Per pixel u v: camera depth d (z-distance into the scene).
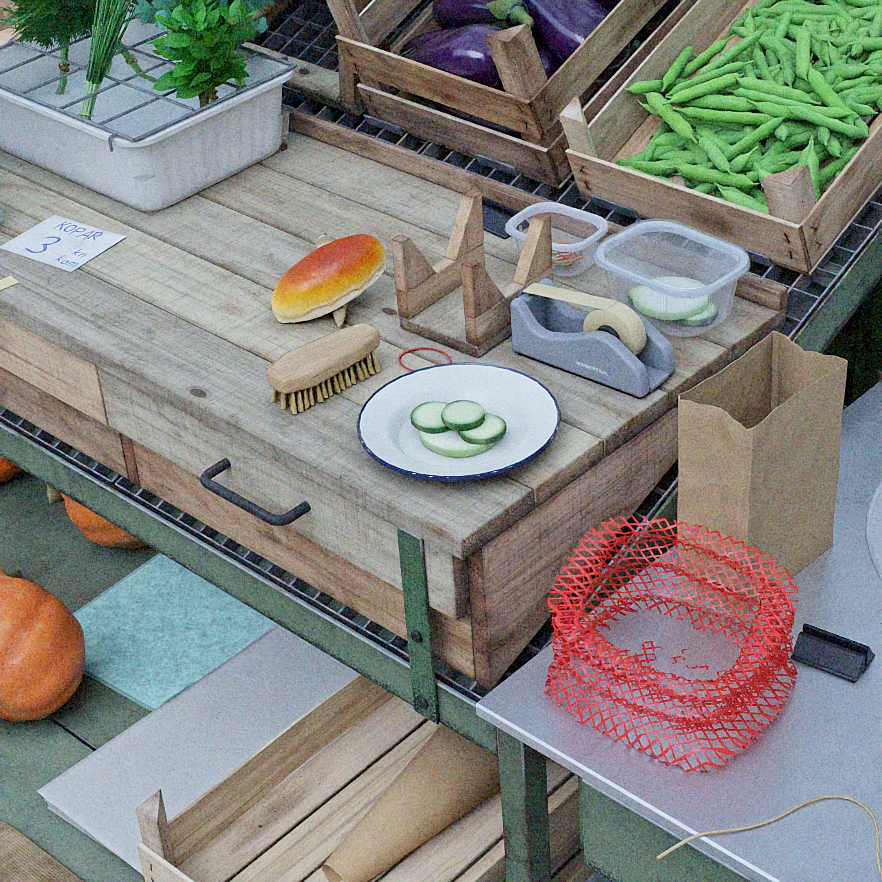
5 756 2.234
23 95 2.071
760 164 1.908
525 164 2.037
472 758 1.899
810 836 1.407
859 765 1.465
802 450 1.586
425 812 1.873
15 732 2.268
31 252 1.983
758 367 1.626
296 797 1.974
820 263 1.863
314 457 1.636
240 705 2.260
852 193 1.844
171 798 2.137
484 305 1.730
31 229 2.027
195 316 1.852
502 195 1.987
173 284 1.908
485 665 1.629
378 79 2.111
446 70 2.007
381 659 1.715
